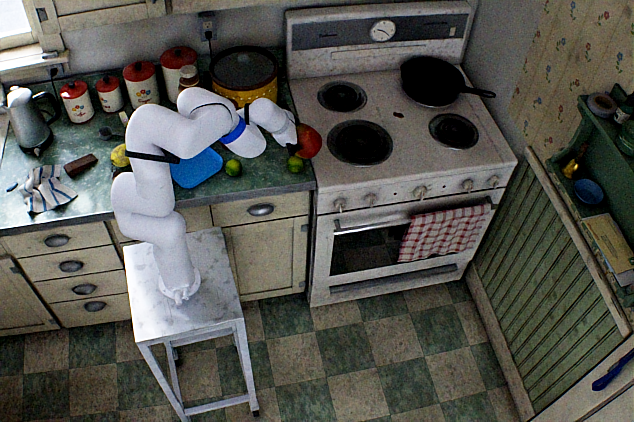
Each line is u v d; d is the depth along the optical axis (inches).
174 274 58.10
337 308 100.99
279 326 98.37
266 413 88.37
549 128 71.03
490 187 80.36
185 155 45.43
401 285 99.57
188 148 45.01
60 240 71.07
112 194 50.15
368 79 86.06
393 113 81.25
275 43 83.11
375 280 94.46
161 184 48.18
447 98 81.22
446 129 79.62
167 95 80.30
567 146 63.13
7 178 71.12
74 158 73.67
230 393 90.26
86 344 94.29
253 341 96.37
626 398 60.31
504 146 78.03
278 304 101.11
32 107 69.55
